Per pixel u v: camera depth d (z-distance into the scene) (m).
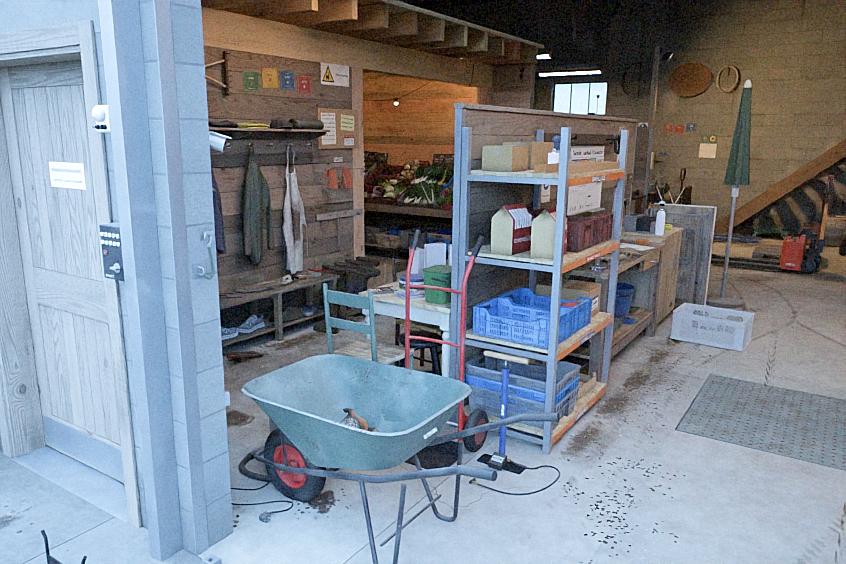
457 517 3.066
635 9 12.793
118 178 2.391
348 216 6.805
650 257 5.389
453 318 3.858
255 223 5.528
